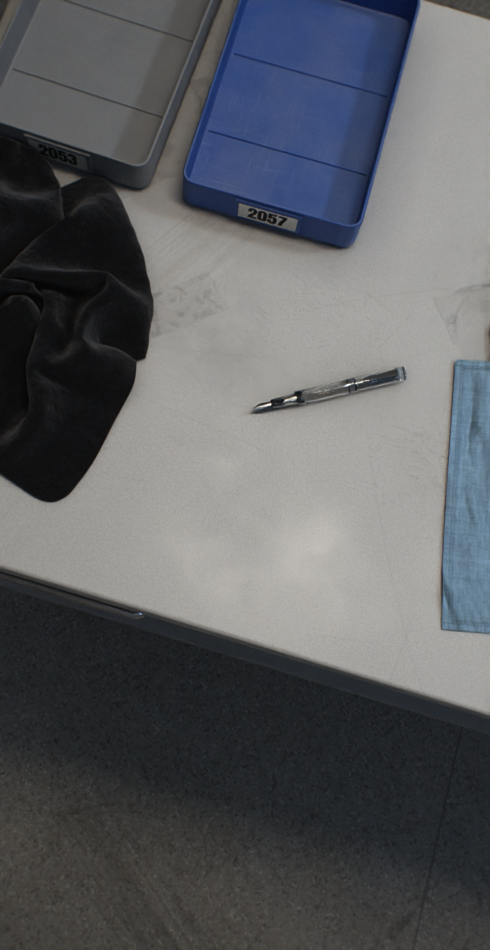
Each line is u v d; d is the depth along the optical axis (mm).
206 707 1625
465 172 890
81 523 781
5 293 803
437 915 1567
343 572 786
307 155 876
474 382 832
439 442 820
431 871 1584
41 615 1645
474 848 1598
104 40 892
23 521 778
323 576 784
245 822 1583
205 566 779
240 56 898
